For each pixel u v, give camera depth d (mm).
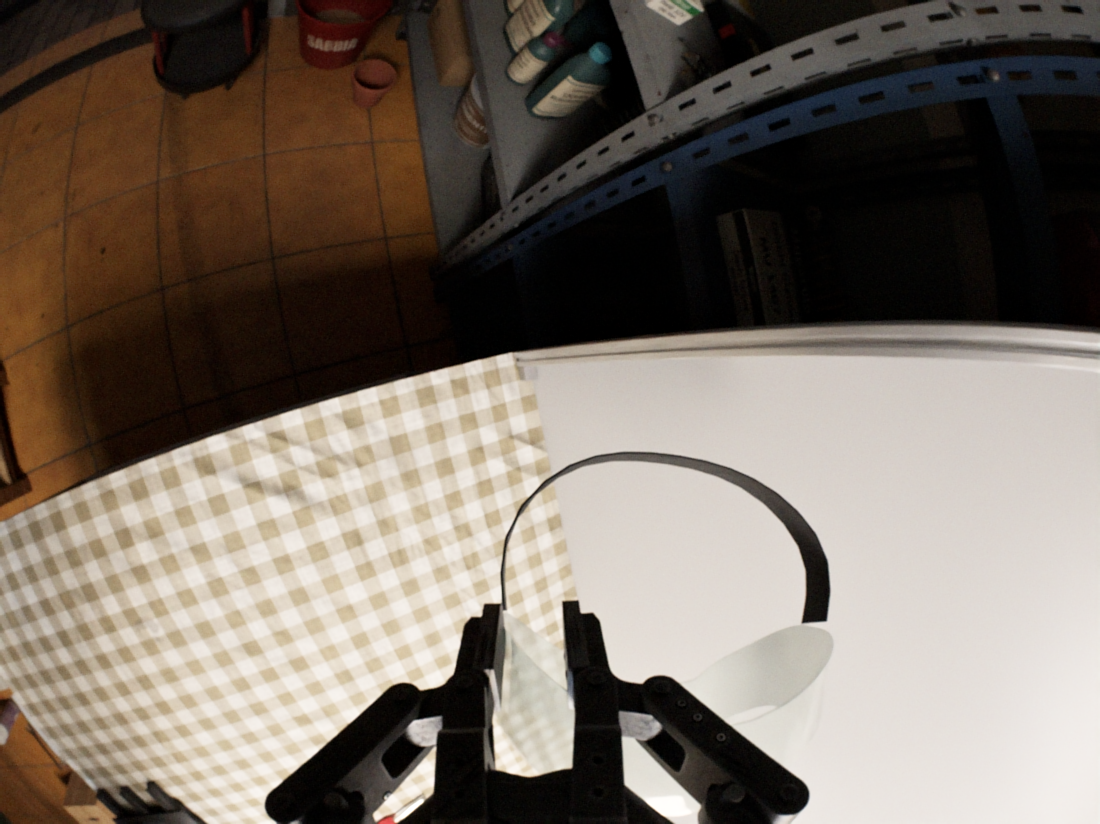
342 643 434
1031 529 123
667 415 369
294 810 55
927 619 190
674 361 343
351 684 441
